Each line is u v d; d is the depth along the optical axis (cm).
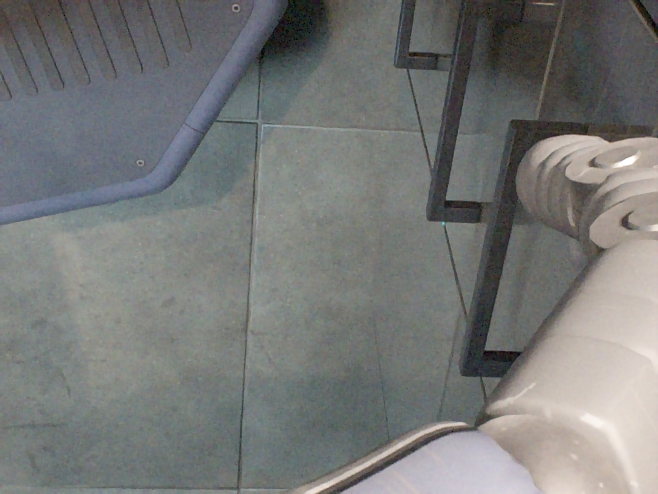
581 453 7.7
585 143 13.4
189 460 147.9
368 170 121.4
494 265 51.3
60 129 88.1
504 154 48.2
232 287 130.4
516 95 59.6
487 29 67.4
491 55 66.0
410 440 7.7
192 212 123.5
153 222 124.1
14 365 135.9
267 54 112.2
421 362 85.6
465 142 72.4
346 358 138.3
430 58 84.0
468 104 72.0
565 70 50.9
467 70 61.0
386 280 107.0
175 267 128.1
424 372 84.1
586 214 11.9
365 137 118.8
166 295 130.6
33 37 83.1
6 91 85.7
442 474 7.2
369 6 109.7
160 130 88.6
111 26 83.0
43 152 89.3
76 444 144.8
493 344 62.4
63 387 138.6
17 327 132.3
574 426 8.0
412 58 83.9
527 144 47.3
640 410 8.2
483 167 66.7
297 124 117.6
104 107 87.1
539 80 55.2
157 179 91.5
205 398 141.2
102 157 89.8
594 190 11.9
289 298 131.9
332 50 112.3
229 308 132.3
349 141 119.0
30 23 82.4
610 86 44.6
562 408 8.1
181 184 121.2
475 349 54.4
